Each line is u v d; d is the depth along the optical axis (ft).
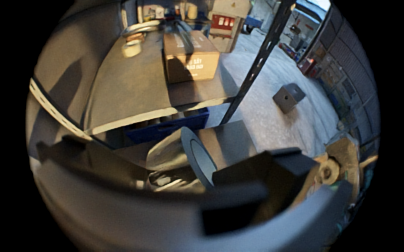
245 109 5.080
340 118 7.884
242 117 4.840
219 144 1.170
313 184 3.592
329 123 6.631
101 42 1.055
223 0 3.224
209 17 4.635
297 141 4.755
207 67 0.978
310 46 7.830
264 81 6.539
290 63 10.414
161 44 1.428
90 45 0.762
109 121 0.761
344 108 7.482
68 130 0.532
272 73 7.412
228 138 1.215
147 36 1.604
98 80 0.955
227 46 7.018
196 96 0.996
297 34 11.363
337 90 7.540
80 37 0.457
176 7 3.391
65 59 0.345
